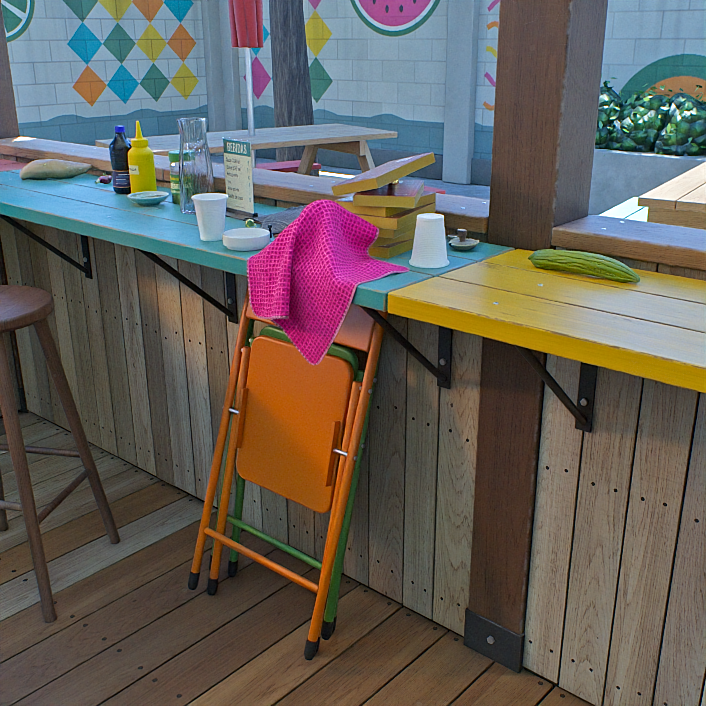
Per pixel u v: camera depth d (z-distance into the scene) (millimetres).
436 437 1877
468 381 1776
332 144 5476
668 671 1643
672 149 6159
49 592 2047
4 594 2163
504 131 1548
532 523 1766
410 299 1294
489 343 1699
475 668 1903
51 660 1934
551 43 1444
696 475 1495
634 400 1535
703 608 1557
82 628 2038
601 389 1573
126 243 1758
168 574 2241
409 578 2059
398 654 1948
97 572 2258
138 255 2450
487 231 1636
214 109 9851
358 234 1486
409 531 2015
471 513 1870
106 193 2166
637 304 1256
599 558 1678
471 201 1766
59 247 2732
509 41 1494
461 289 1335
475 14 7536
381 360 1924
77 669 1906
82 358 2828
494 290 1329
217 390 2372
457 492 1881
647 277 1396
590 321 1183
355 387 1837
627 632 1680
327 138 5085
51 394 3049
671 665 1635
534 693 1830
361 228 1483
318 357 1461
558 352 1146
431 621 2057
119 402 2748
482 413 1759
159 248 1686
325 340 1438
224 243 1589
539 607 1813
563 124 1477
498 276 1405
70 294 2766
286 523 2328
